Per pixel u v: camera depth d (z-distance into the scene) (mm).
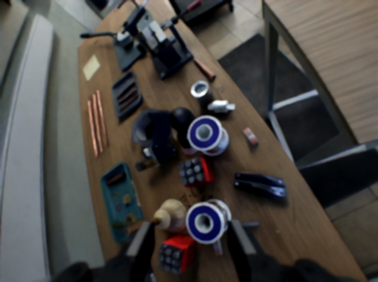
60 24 940
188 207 381
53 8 958
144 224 106
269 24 442
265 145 338
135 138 449
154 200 428
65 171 518
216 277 314
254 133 355
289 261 267
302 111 1071
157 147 393
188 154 407
